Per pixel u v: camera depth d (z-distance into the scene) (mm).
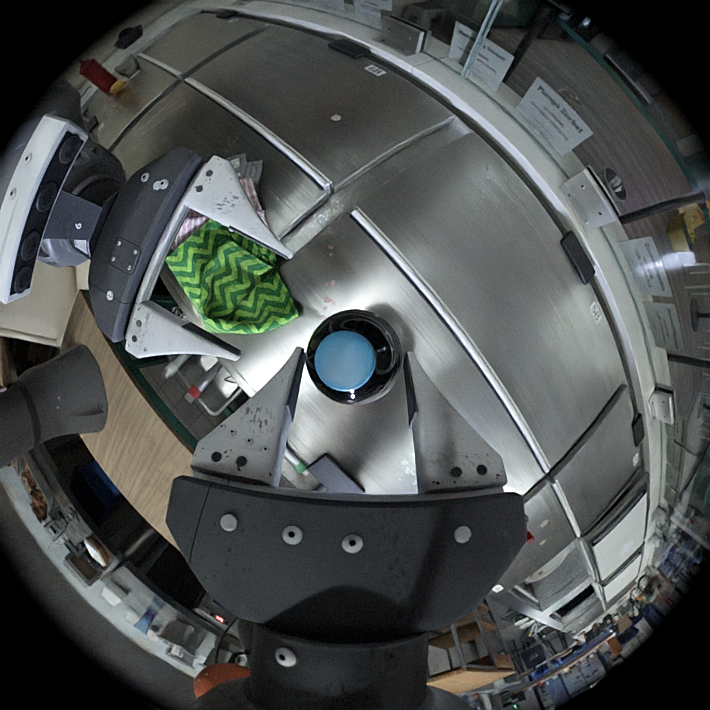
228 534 61
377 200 371
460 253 379
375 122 349
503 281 383
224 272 345
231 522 64
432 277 385
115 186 96
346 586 54
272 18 286
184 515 63
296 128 352
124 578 523
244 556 57
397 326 395
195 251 329
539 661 1161
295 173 365
